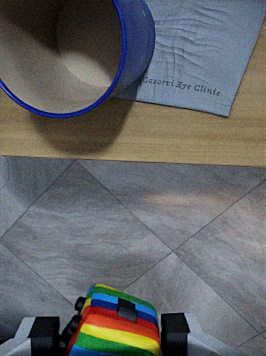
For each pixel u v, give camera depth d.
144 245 1.203
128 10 0.183
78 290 1.312
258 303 1.216
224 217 1.123
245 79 0.269
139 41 0.203
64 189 1.172
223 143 0.289
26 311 1.386
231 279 1.199
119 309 0.137
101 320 0.128
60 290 1.325
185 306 1.266
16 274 1.329
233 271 1.187
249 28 0.255
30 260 1.296
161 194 1.127
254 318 1.240
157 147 0.298
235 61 0.263
